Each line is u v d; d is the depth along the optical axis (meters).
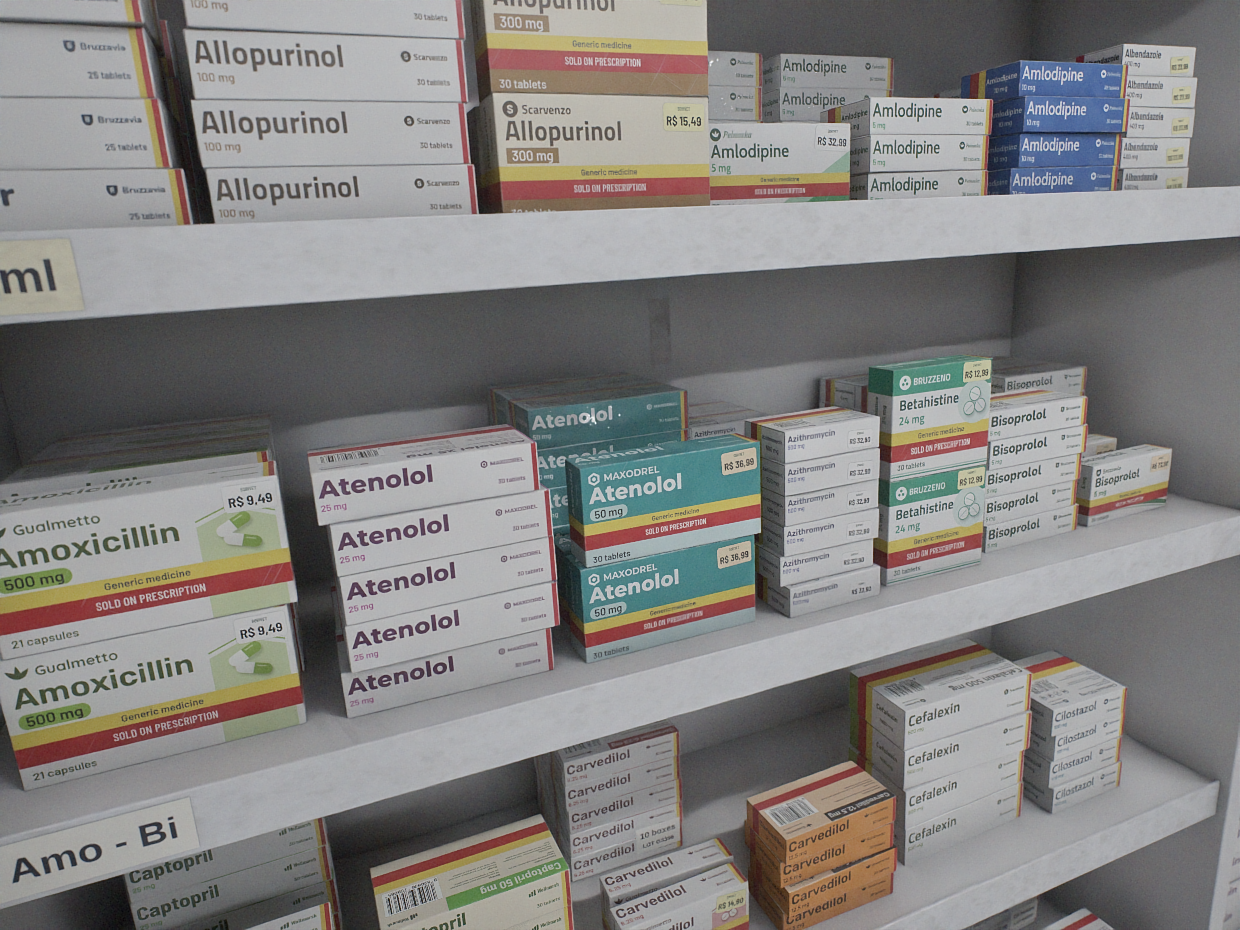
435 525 0.374
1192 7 0.568
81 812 0.325
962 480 0.495
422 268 0.323
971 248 0.426
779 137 0.414
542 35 0.340
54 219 0.287
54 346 0.470
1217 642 0.615
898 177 0.444
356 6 0.311
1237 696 0.607
